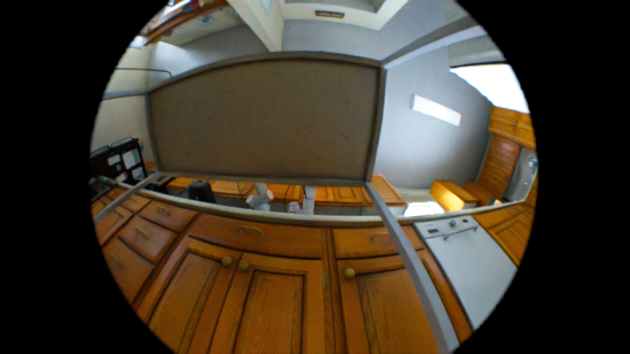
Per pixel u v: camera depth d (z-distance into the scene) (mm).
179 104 389
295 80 387
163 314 149
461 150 2012
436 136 1934
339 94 405
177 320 158
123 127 1114
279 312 274
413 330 196
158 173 480
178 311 182
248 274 365
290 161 499
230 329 199
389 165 2175
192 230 471
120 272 152
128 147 981
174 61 1322
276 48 1328
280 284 353
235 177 499
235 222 563
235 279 338
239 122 438
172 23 590
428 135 1937
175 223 471
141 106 1419
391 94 1712
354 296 325
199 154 482
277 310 278
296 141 470
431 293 143
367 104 416
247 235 510
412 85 1623
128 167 1013
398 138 1985
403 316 244
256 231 536
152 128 411
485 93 772
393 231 294
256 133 456
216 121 432
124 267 179
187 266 323
